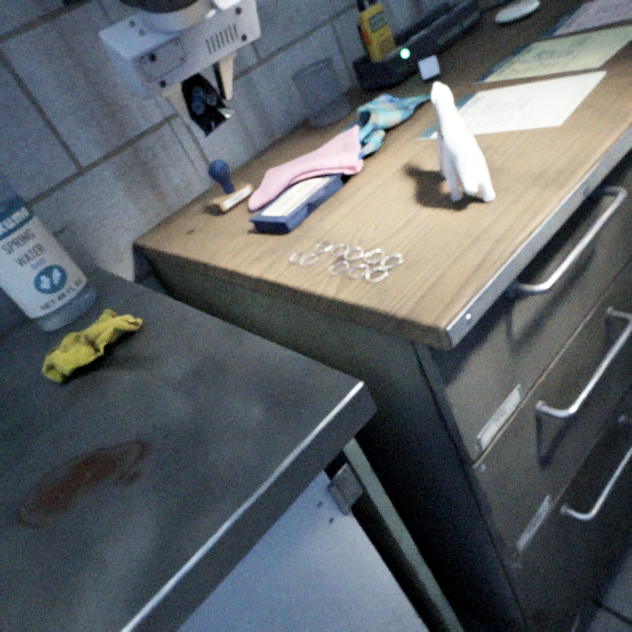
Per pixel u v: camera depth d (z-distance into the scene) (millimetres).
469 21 1076
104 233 886
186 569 327
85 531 389
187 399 468
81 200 852
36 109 785
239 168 996
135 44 422
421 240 517
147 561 342
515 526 645
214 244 739
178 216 915
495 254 448
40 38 769
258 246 670
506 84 759
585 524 803
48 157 809
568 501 738
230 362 486
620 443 824
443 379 478
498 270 438
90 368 595
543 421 630
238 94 984
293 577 464
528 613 742
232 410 429
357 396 391
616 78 623
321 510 468
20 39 754
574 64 709
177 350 545
